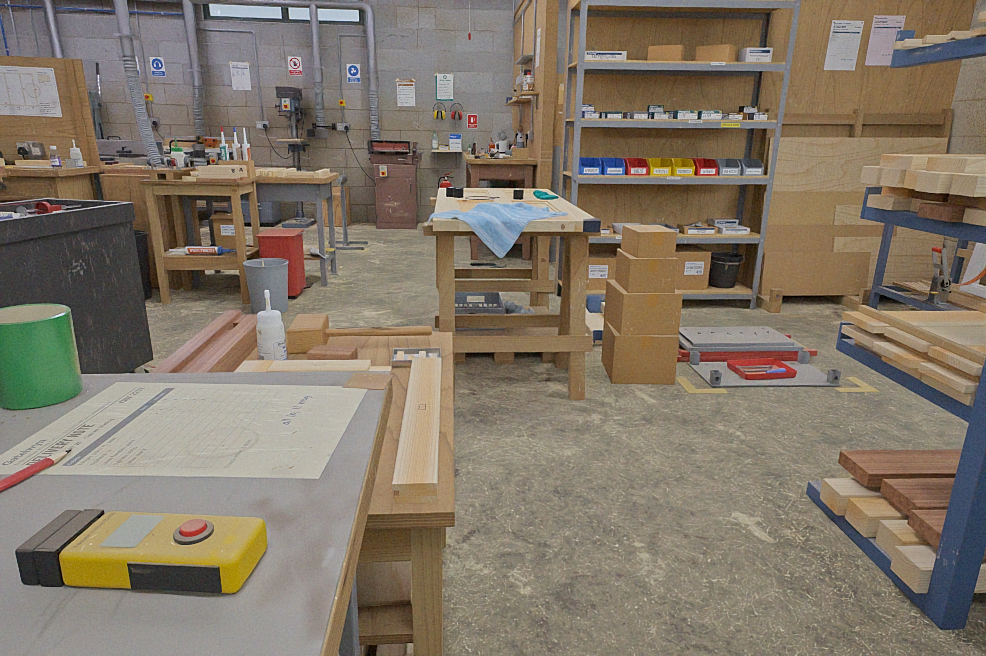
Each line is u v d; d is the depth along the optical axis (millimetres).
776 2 3853
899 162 1663
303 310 4215
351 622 826
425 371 1371
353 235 7189
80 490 546
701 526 1970
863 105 4453
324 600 422
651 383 3066
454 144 7846
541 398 2885
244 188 4296
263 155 7886
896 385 3110
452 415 1237
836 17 4275
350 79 7694
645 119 3998
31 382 690
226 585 421
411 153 7991
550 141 5447
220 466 584
